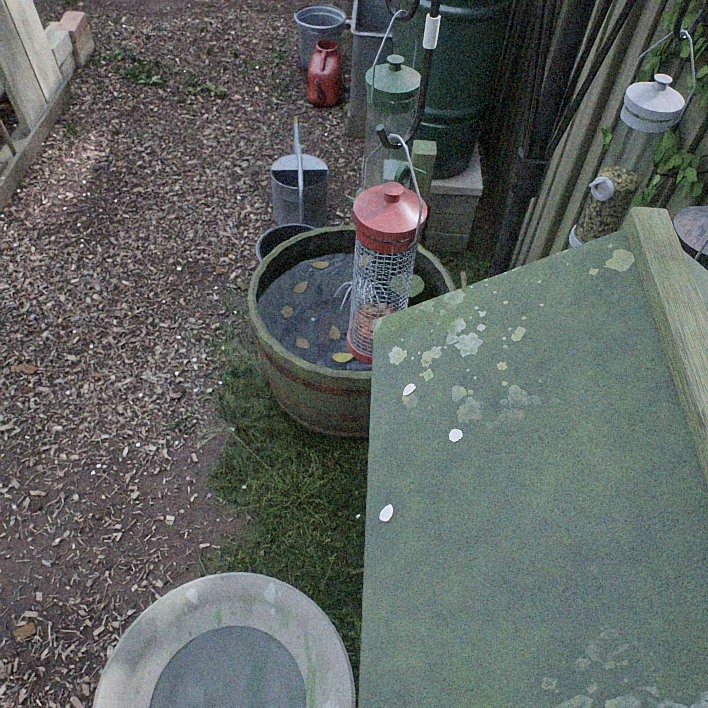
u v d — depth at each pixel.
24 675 1.673
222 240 2.727
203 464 2.077
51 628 1.747
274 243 2.496
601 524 0.408
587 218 0.988
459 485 0.480
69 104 3.316
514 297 0.556
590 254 0.538
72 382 2.246
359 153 3.179
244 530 1.945
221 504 1.985
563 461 0.446
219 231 2.761
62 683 1.665
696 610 0.355
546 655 0.382
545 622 0.393
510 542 0.433
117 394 2.219
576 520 0.418
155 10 4.019
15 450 2.074
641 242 0.501
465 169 2.549
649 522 0.394
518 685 0.381
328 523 1.954
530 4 2.443
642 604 0.370
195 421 2.165
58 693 1.647
